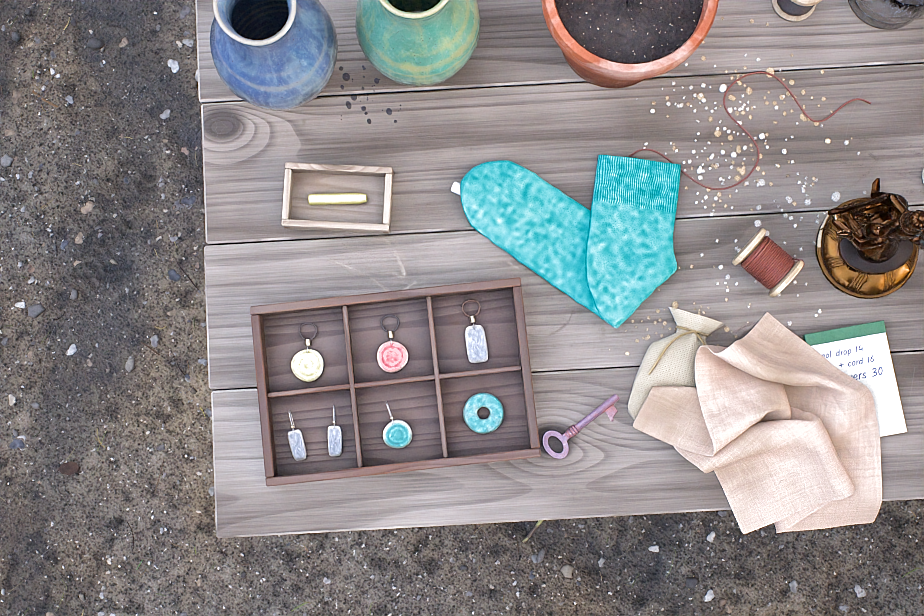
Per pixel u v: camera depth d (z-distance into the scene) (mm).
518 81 1213
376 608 1907
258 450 1177
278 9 1179
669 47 1103
